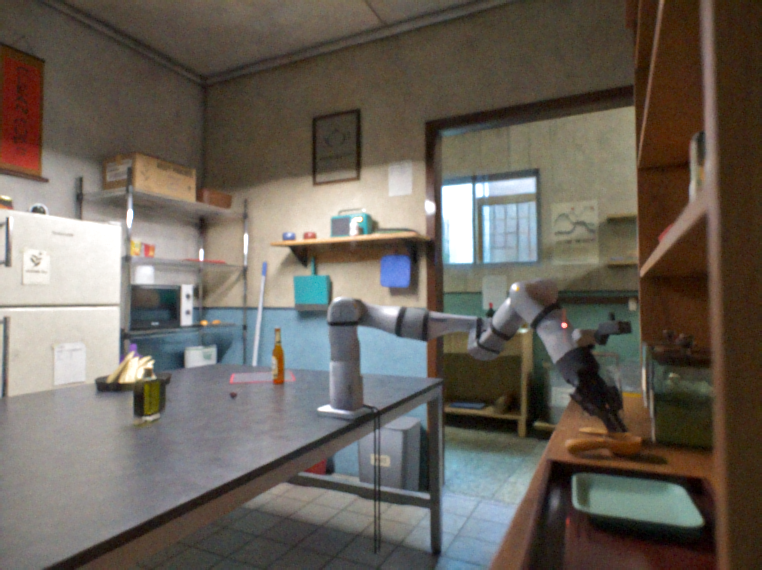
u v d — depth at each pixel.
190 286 2.917
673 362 0.849
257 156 3.321
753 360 0.258
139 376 1.873
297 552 2.031
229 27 2.886
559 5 2.470
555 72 2.467
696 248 0.557
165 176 2.781
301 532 2.206
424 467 2.708
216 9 2.707
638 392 3.386
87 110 2.767
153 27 2.883
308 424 1.318
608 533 0.523
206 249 3.504
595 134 3.962
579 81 2.415
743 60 0.265
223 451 1.083
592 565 0.460
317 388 1.859
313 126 3.098
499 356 4.237
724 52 0.269
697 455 0.807
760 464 0.255
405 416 2.770
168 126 3.268
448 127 2.710
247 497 0.963
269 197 3.262
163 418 1.390
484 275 4.330
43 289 1.958
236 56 3.228
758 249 0.259
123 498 0.826
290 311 3.153
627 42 2.324
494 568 0.468
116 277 2.244
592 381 0.936
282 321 3.179
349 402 1.408
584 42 2.411
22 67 2.460
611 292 3.869
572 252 4.008
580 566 0.459
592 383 0.933
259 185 3.304
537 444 3.543
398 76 2.863
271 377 2.117
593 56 2.390
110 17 2.781
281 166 3.226
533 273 4.143
